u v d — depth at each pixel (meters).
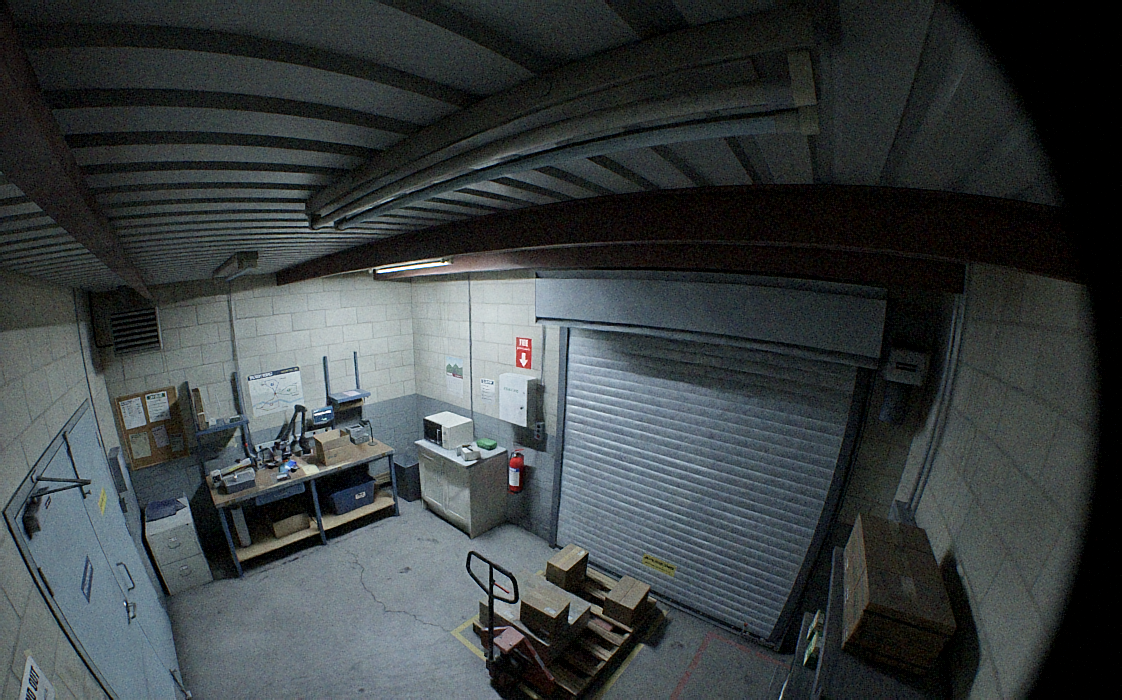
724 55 0.264
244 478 3.459
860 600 0.785
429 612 3.134
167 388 3.249
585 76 0.379
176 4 0.200
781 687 1.308
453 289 4.411
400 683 2.418
